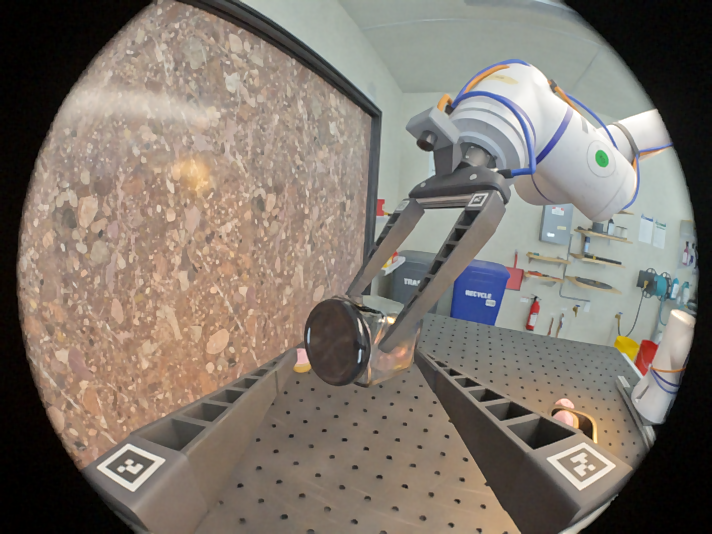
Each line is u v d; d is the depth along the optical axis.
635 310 1.798
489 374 0.684
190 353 0.456
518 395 0.578
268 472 0.362
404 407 0.562
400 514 0.298
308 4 0.837
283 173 0.630
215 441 0.054
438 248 2.694
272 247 0.648
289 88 0.565
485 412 0.065
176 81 0.307
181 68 0.303
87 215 0.240
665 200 1.368
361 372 0.162
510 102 0.186
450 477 0.365
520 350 0.813
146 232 0.343
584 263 2.038
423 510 0.302
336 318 0.176
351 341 0.165
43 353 0.170
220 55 0.361
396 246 0.251
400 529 0.270
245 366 0.612
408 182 2.667
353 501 0.323
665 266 1.509
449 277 0.165
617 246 1.822
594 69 0.977
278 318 0.714
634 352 1.441
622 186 0.177
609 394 0.498
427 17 1.119
